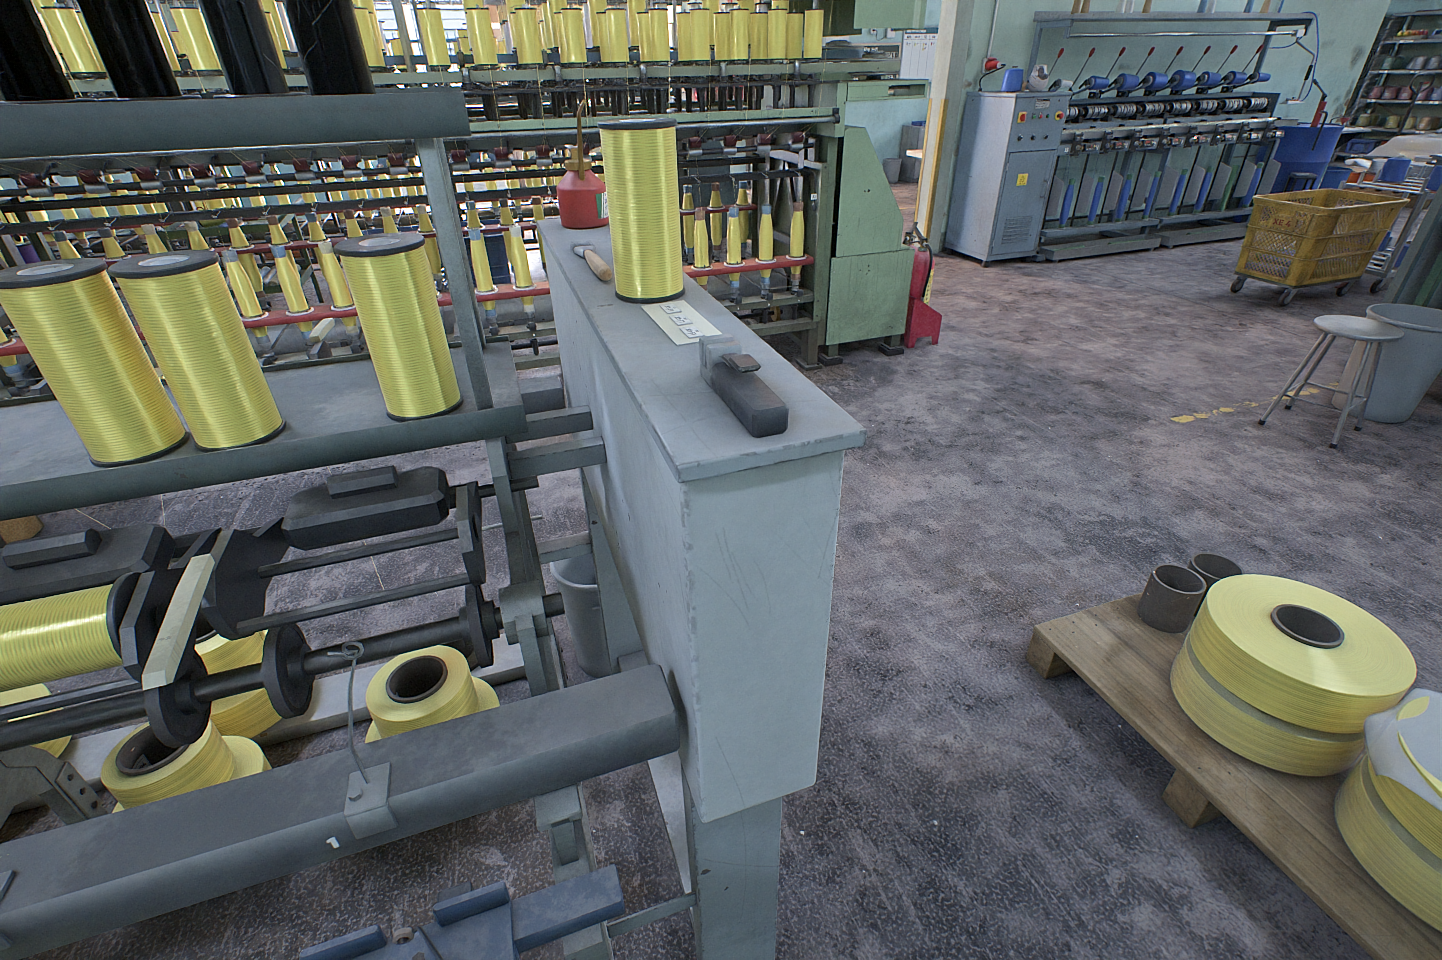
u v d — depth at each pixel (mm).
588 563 1890
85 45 2133
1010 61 5303
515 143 2878
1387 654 1370
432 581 600
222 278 627
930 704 1765
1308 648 1386
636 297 744
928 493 2625
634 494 685
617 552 958
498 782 575
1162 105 5526
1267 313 4364
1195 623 1556
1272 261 4451
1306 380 3074
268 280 3682
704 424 493
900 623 2021
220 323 623
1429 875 1151
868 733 1693
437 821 573
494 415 727
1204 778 1431
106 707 580
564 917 565
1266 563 2227
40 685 1629
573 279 837
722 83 2781
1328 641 1441
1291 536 2349
